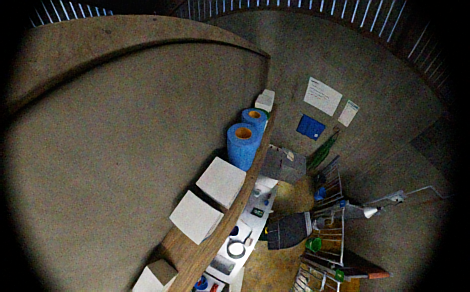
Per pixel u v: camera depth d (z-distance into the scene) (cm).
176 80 16.5
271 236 79.6
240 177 31.1
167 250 18.8
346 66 35.0
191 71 18.8
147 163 16.0
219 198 26.5
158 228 20.0
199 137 32.8
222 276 38.3
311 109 113.1
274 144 207.9
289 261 70.7
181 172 28.9
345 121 75.5
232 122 55.6
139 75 8.5
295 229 77.9
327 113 95.2
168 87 15.5
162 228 22.1
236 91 46.1
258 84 82.4
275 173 99.9
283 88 122.3
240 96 53.0
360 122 52.8
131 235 9.1
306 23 33.9
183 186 31.6
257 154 55.1
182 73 16.9
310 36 43.5
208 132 37.0
